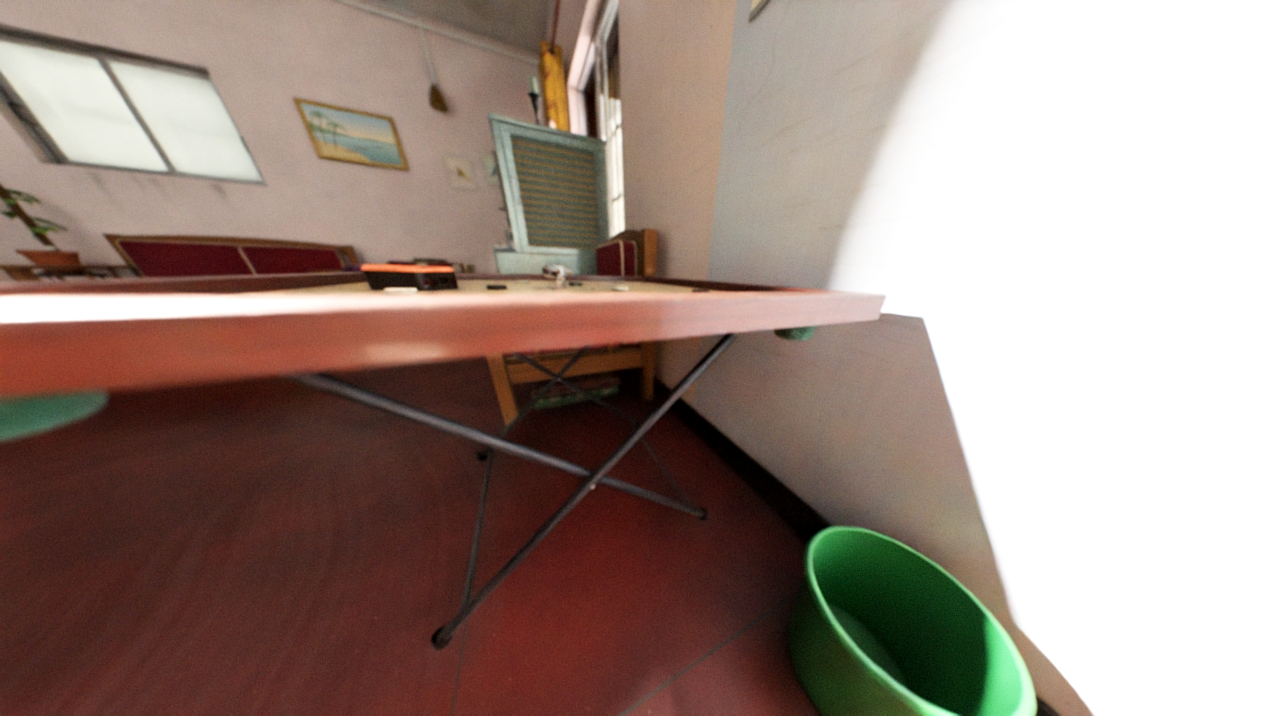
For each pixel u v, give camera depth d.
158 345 0.113
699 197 0.776
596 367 1.084
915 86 0.344
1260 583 0.215
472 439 0.331
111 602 0.473
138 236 1.924
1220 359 0.215
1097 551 0.280
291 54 1.930
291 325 0.127
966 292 0.334
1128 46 0.226
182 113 1.886
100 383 0.111
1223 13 0.196
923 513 0.413
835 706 0.342
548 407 1.164
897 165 0.372
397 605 0.481
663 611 0.483
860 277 0.437
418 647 0.429
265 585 0.504
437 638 0.426
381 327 0.142
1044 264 0.280
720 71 0.628
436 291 0.387
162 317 0.110
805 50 0.454
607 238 1.459
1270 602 0.213
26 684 0.381
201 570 0.526
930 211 0.350
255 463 0.805
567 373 1.041
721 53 0.616
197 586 0.500
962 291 0.337
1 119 1.615
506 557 0.565
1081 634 0.298
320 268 2.309
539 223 1.305
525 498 0.710
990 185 0.303
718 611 0.485
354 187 2.309
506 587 0.512
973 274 0.326
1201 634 0.240
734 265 0.693
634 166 1.132
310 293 0.320
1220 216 0.207
